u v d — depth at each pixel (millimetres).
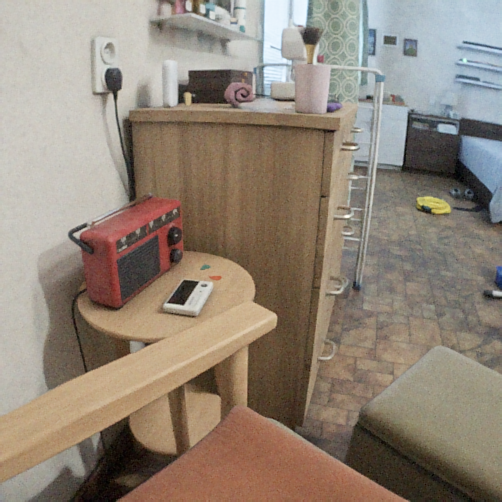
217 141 805
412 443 621
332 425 1113
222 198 849
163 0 888
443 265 2166
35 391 664
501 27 3841
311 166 770
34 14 524
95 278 629
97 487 855
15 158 565
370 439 690
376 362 1387
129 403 437
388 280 1988
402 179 4208
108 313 638
